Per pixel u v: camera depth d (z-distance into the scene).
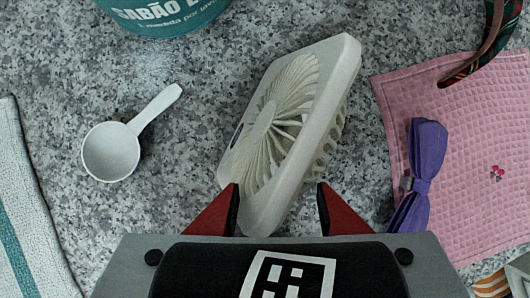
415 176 0.271
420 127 0.229
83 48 0.254
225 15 0.258
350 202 0.271
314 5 0.261
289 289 0.056
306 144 0.130
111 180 0.238
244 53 0.261
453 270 0.077
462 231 0.276
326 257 0.064
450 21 0.266
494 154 0.274
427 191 0.250
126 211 0.264
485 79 0.269
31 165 0.257
